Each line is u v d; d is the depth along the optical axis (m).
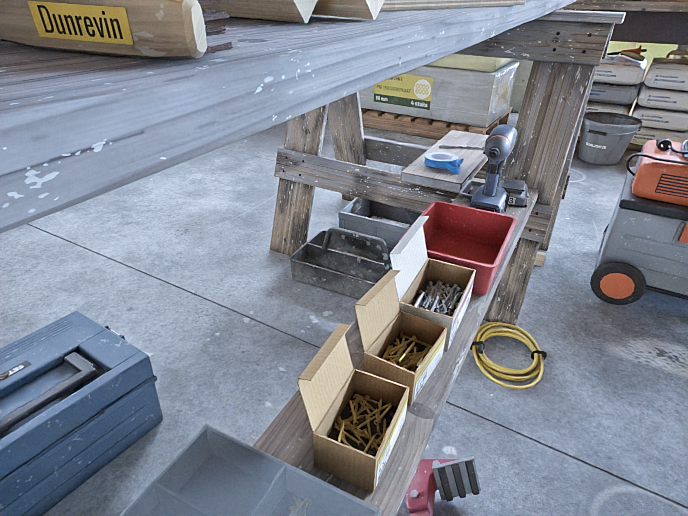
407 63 0.459
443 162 1.494
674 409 1.232
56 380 1.011
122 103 0.197
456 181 1.424
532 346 1.378
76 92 0.189
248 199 2.287
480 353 1.357
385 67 0.417
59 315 1.498
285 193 1.806
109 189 0.202
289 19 0.453
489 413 1.200
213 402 1.210
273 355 1.361
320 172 1.695
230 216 2.124
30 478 0.909
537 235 1.390
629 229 1.517
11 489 0.884
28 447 0.884
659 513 0.996
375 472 0.548
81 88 0.195
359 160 2.079
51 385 0.999
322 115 1.682
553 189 1.373
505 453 1.103
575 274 1.773
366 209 2.038
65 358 1.044
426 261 0.886
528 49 1.330
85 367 1.020
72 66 0.235
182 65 0.248
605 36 1.245
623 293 1.572
